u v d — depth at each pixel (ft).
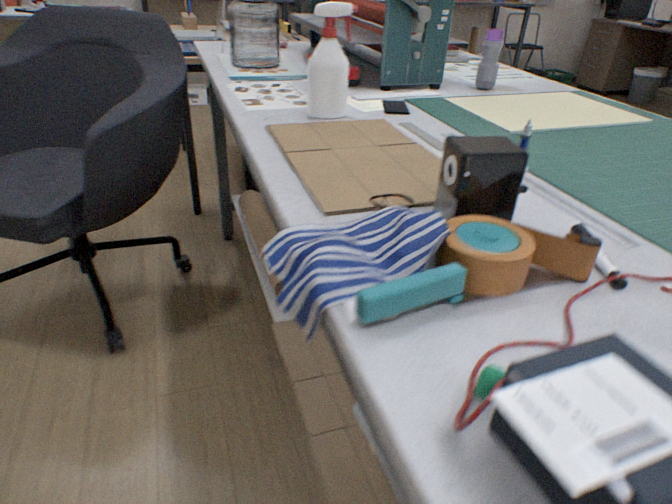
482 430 1.313
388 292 1.581
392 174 2.776
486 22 17.499
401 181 2.695
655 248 2.220
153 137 4.976
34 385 5.173
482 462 1.230
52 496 4.158
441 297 1.717
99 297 5.486
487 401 1.194
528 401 1.081
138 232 8.006
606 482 0.932
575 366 1.183
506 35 17.369
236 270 7.185
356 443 3.818
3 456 4.458
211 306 6.435
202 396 5.138
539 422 1.033
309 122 3.564
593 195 2.681
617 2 17.707
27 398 5.024
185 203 8.992
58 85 5.980
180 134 5.598
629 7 17.300
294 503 4.189
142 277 6.927
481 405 1.195
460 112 4.038
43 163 5.531
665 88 19.630
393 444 1.297
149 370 5.419
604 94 17.939
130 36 5.793
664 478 0.939
